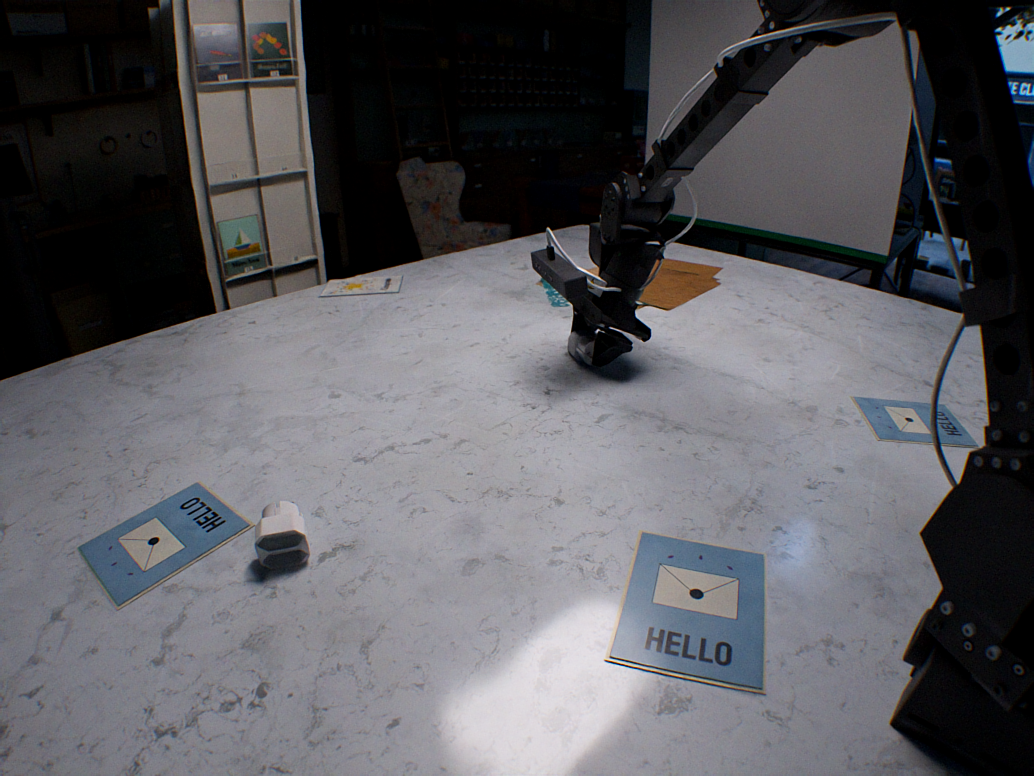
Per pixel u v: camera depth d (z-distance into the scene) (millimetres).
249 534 493
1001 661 242
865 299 1098
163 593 421
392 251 3817
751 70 439
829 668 355
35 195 2457
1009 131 250
